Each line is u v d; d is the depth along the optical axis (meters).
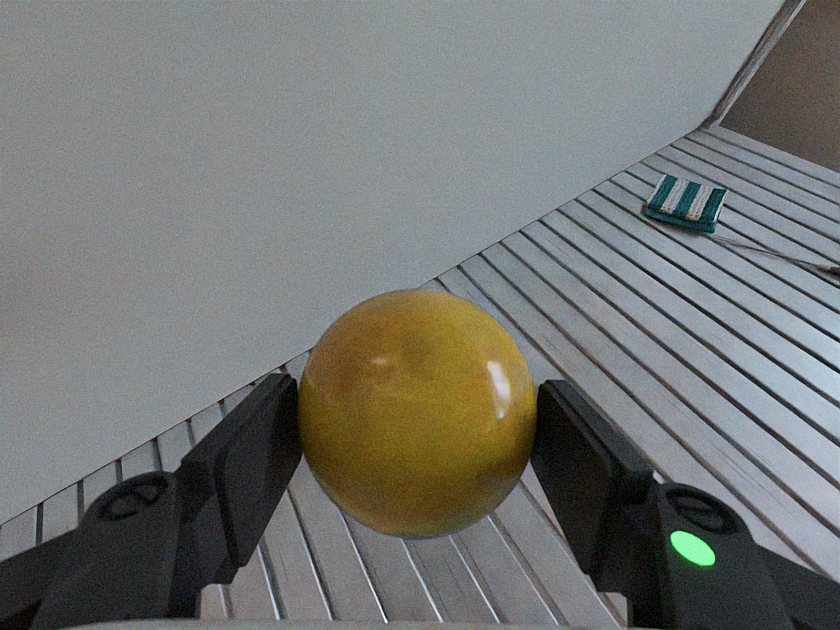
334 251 0.388
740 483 0.362
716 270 0.516
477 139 0.388
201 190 0.263
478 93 0.343
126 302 0.294
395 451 0.071
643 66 0.463
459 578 0.338
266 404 0.080
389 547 0.358
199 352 0.384
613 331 0.475
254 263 0.339
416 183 0.384
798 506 0.346
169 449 0.437
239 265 0.331
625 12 0.375
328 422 0.076
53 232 0.230
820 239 0.532
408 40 0.269
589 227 0.590
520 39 0.325
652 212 0.583
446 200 0.434
